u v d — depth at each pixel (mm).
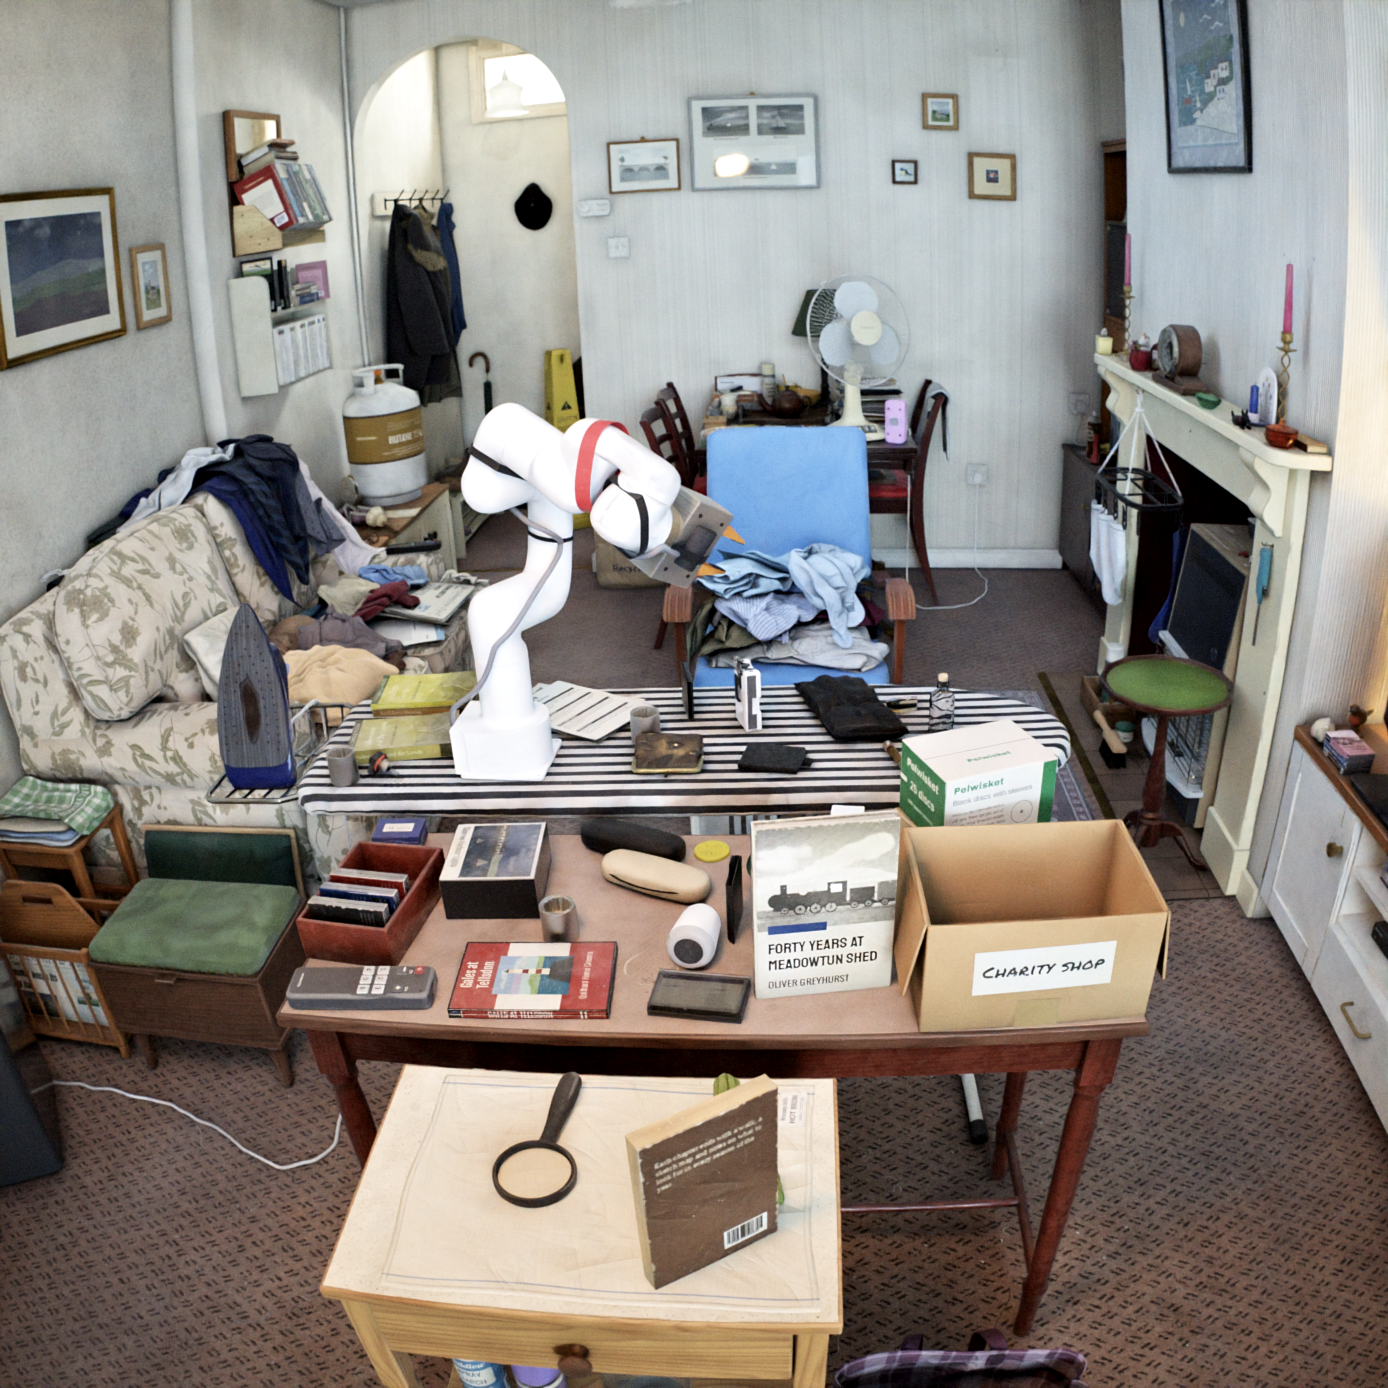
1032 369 4537
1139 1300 1576
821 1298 903
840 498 3493
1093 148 4087
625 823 1602
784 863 1216
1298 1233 1640
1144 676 2556
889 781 1638
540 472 1423
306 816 2482
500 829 1546
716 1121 866
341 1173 1923
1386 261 1820
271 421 3776
